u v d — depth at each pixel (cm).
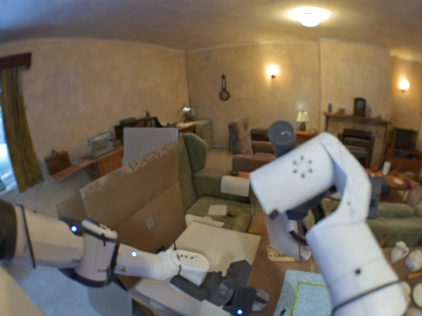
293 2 150.0
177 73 406.2
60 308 80.4
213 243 83.0
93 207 49.5
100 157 214.6
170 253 40.4
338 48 263.2
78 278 22.9
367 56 241.9
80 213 84.5
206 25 241.7
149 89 335.2
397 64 231.7
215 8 179.7
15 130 118.5
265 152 291.4
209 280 41.0
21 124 124.7
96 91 231.4
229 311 38.7
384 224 69.9
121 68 265.0
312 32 246.6
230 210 150.8
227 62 391.3
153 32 243.6
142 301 53.2
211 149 466.8
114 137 277.0
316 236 15.5
